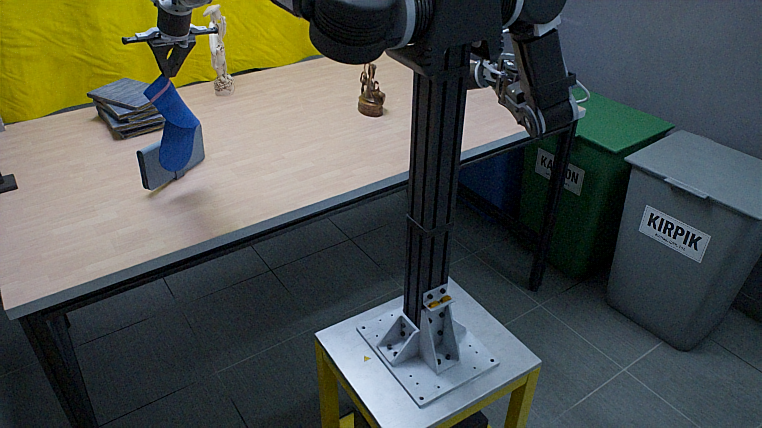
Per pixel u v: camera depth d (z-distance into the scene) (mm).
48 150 1398
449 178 949
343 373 1130
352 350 1180
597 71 2147
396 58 828
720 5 1712
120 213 1175
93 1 1497
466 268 2141
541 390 1680
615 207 1948
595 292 2039
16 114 1519
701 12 1765
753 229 1488
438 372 1115
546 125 971
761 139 1737
